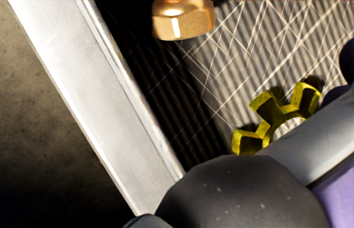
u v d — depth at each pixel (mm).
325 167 65
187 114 254
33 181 1171
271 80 262
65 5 230
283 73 262
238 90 258
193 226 61
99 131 255
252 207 60
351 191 65
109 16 227
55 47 235
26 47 1068
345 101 75
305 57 263
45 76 1102
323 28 261
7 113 1101
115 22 228
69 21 233
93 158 1198
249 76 257
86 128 253
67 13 232
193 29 214
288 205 61
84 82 245
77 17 234
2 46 1052
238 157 67
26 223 1200
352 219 64
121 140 260
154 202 278
